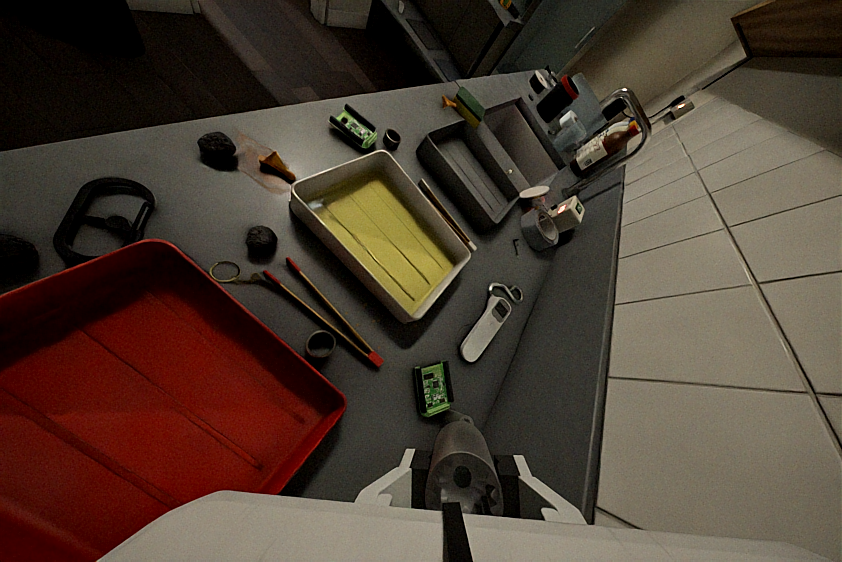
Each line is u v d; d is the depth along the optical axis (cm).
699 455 19.6
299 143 32.3
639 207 57.4
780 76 60.7
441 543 5.9
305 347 24.1
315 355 24.3
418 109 50.1
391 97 46.3
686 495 18.4
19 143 72.6
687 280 33.0
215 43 116.2
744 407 19.9
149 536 6.2
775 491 15.9
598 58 155.1
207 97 106.9
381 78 180.3
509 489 9.5
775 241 28.7
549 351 38.6
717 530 16.3
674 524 17.8
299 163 31.5
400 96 48.0
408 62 207.9
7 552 12.8
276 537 6.1
